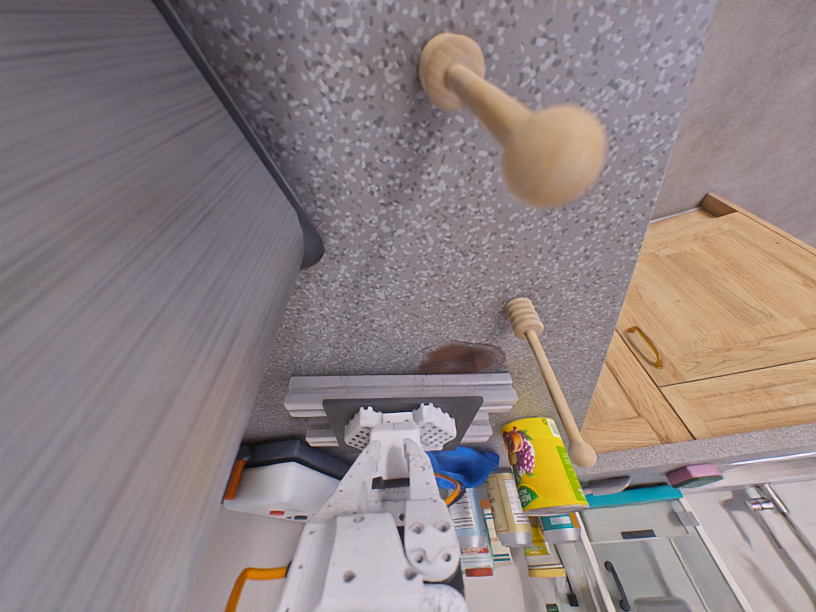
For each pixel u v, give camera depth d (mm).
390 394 267
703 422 670
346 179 141
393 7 98
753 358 715
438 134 128
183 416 59
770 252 877
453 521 541
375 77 112
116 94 63
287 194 124
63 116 52
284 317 215
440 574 93
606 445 708
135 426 50
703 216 1126
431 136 128
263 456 385
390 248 172
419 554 99
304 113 120
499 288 200
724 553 847
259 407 329
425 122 124
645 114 124
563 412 154
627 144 133
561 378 302
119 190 58
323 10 98
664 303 891
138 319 55
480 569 701
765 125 941
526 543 488
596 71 112
